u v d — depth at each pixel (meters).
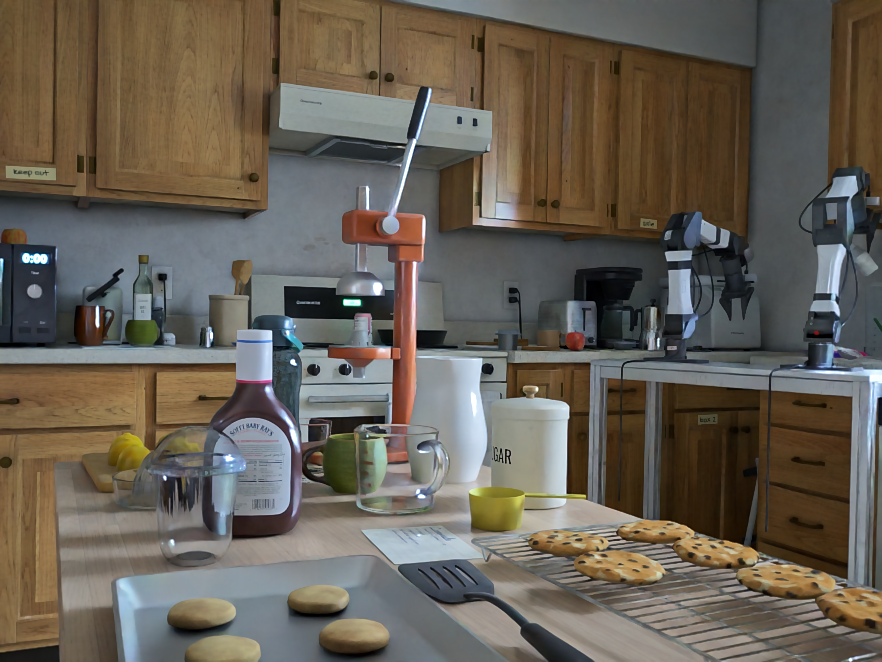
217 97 2.773
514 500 1.045
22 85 2.539
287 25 2.861
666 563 0.850
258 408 0.984
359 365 1.570
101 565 0.868
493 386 2.903
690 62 3.562
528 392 1.209
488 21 3.193
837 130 2.928
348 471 1.233
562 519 1.114
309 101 2.770
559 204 3.283
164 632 0.682
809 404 2.623
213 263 3.098
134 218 2.984
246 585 0.779
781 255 3.567
